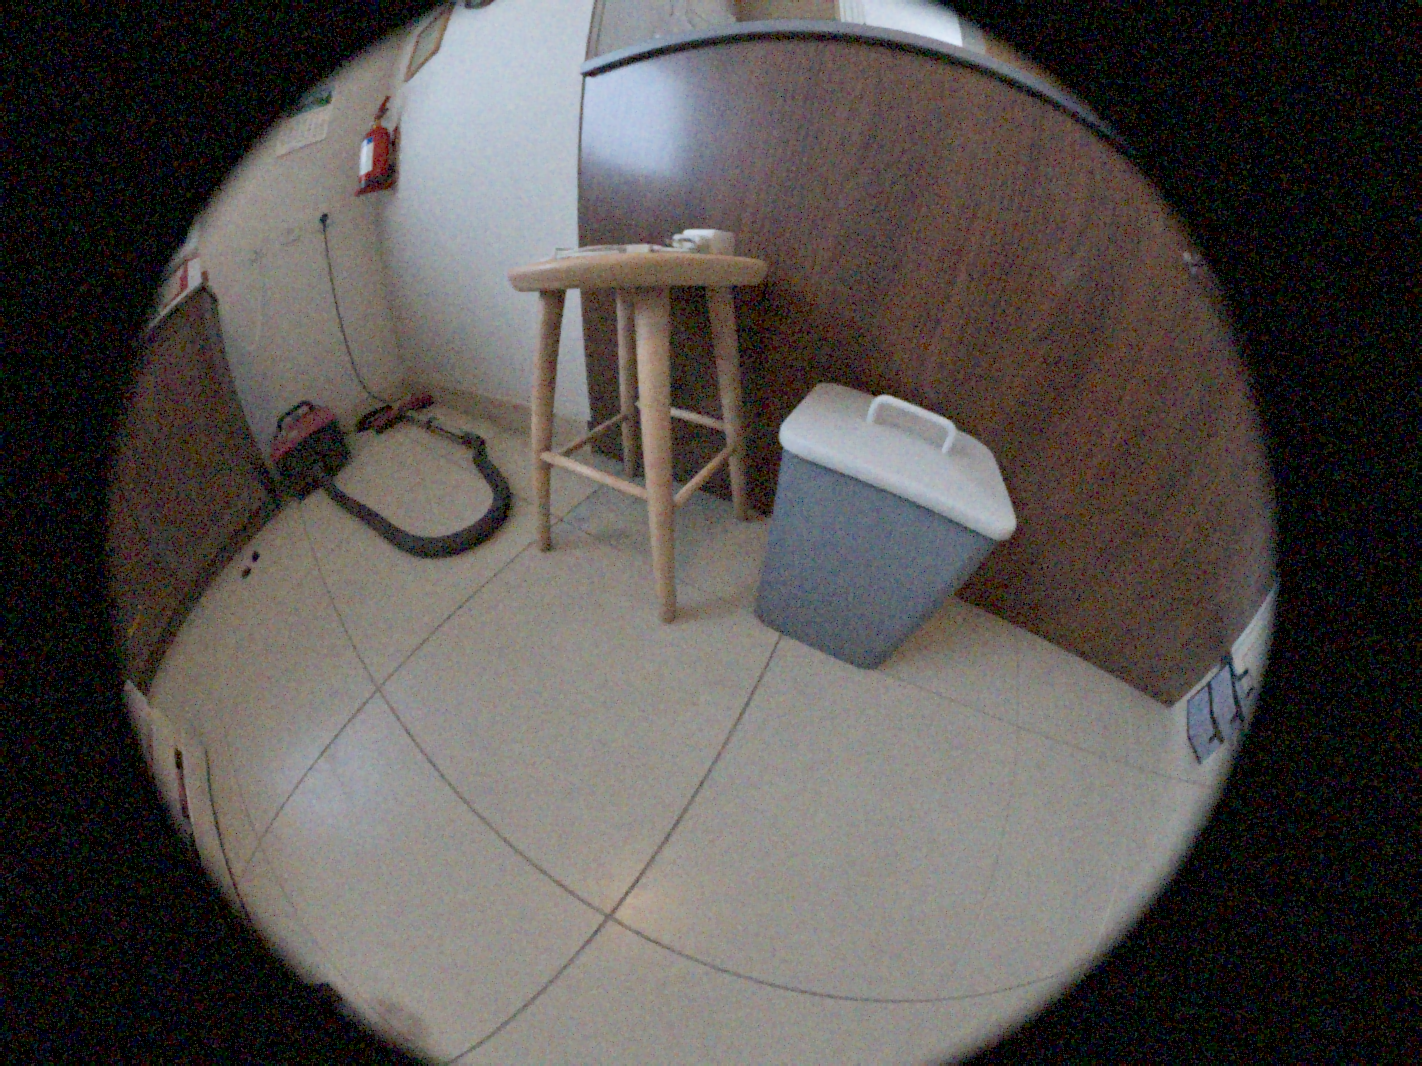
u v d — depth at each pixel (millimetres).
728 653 482
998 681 428
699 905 247
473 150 393
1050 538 388
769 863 283
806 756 377
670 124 291
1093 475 294
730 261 259
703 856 291
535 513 545
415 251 686
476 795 310
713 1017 131
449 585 533
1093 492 304
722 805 335
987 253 239
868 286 359
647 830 311
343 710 338
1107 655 376
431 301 798
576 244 506
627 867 277
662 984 168
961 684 433
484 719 384
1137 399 188
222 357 306
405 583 526
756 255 403
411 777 303
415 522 642
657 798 339
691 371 581
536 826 298
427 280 746
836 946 193
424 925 160
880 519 305
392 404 1179
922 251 289
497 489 668
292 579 487
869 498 298
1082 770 267
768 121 246
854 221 308
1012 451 370
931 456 303
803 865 278
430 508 676
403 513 661
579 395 748
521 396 854
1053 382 279
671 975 178
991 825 264
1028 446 350
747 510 663
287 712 293
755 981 170
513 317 692
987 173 160
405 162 437
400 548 560
